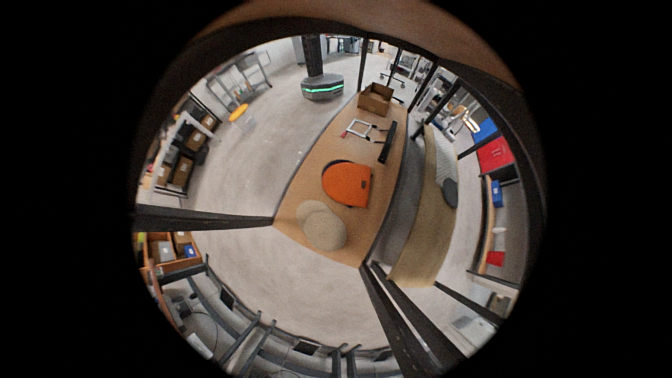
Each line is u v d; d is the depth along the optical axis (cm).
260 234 67.3
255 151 82.1
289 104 96.0
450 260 57.8
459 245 60.4
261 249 64.7
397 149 58.9
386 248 65.8
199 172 81.6
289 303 53.8
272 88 114.6
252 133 88.0
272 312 48.3
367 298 56.3
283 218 50.9
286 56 125.6
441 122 63.6
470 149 40.9
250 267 60.0
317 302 55.6
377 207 52.0
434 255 39.5
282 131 85.8
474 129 68.9
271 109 96.0
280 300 53.9
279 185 75.0
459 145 90.1
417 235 42.8
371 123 63.0
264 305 50.0
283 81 119.9
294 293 57.1
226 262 58.0
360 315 51.1
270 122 89.9
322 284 60.2
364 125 62.4
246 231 67.2
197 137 67.6
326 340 39.4
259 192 73.9
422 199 46.5
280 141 83.2
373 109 62.0
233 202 72.0
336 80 72.6
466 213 68.0
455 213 44.1
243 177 76.8
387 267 62.5
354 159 57.0
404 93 109.1
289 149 81.1
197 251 51.2
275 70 144.9
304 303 54.7
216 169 80.4
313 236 39.1
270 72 139.2
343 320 49.7
